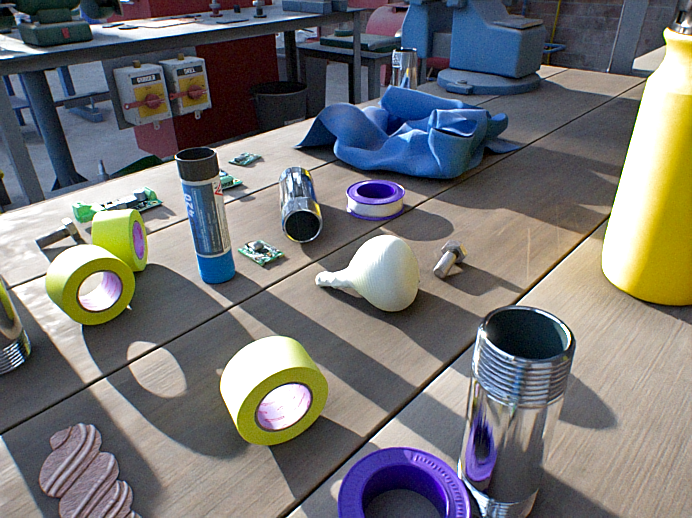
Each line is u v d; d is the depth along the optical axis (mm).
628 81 871
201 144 2627
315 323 328
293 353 240
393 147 543
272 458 242
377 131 574
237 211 470
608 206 464
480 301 345
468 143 486
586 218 444
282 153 601
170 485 231
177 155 331
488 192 495
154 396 277
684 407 263
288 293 357
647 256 321
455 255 376
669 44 285
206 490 228
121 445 250
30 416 268
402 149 530
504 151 585
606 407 264
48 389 283
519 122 685
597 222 438
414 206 473
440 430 254
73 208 445
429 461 220
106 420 264
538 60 834
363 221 448
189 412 267
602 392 273
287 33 2715
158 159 2285
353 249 407
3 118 1484
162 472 237
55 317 339
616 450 242
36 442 253
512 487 197
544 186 504
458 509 201
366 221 448
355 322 328
